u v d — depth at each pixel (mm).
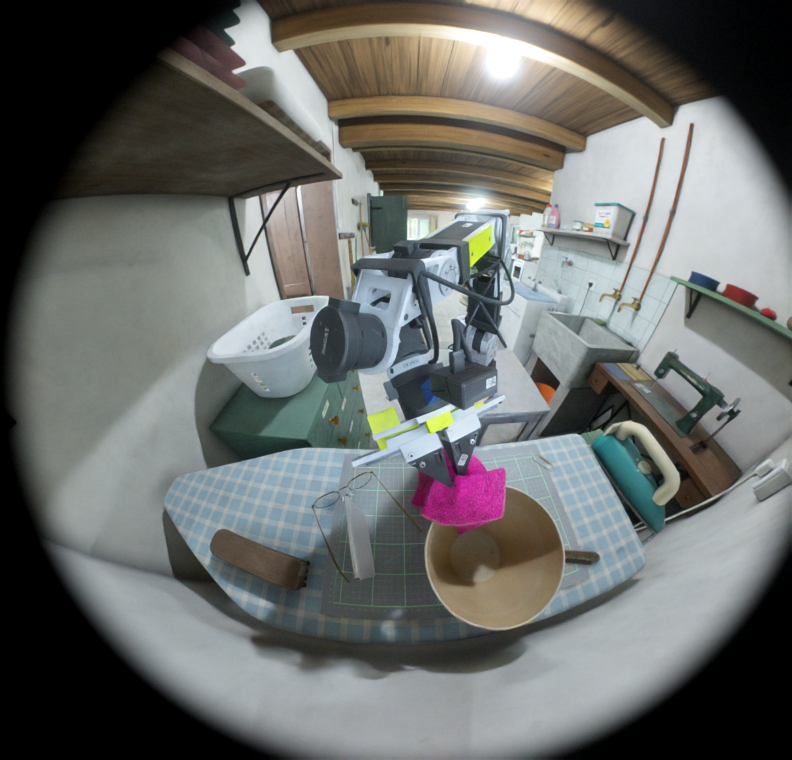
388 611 188
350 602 194
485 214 260
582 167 1040
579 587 187
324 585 209
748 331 305
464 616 136
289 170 356
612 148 712
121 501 156
